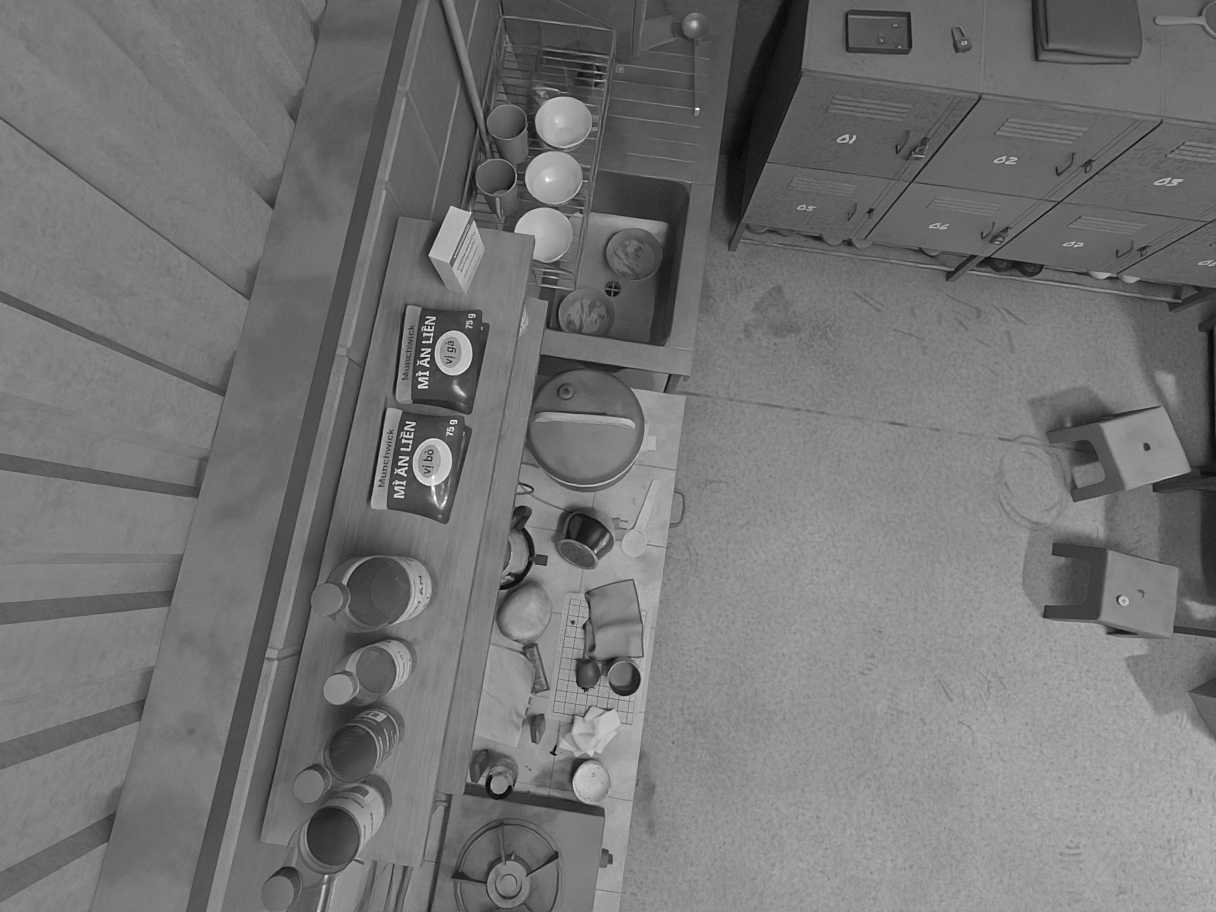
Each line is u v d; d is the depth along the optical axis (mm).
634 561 1647
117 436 661
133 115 601
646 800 2286
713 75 1871
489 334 937
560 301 1988
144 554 705
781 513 2464
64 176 539
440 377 868
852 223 2278
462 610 869
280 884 596
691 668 2365
